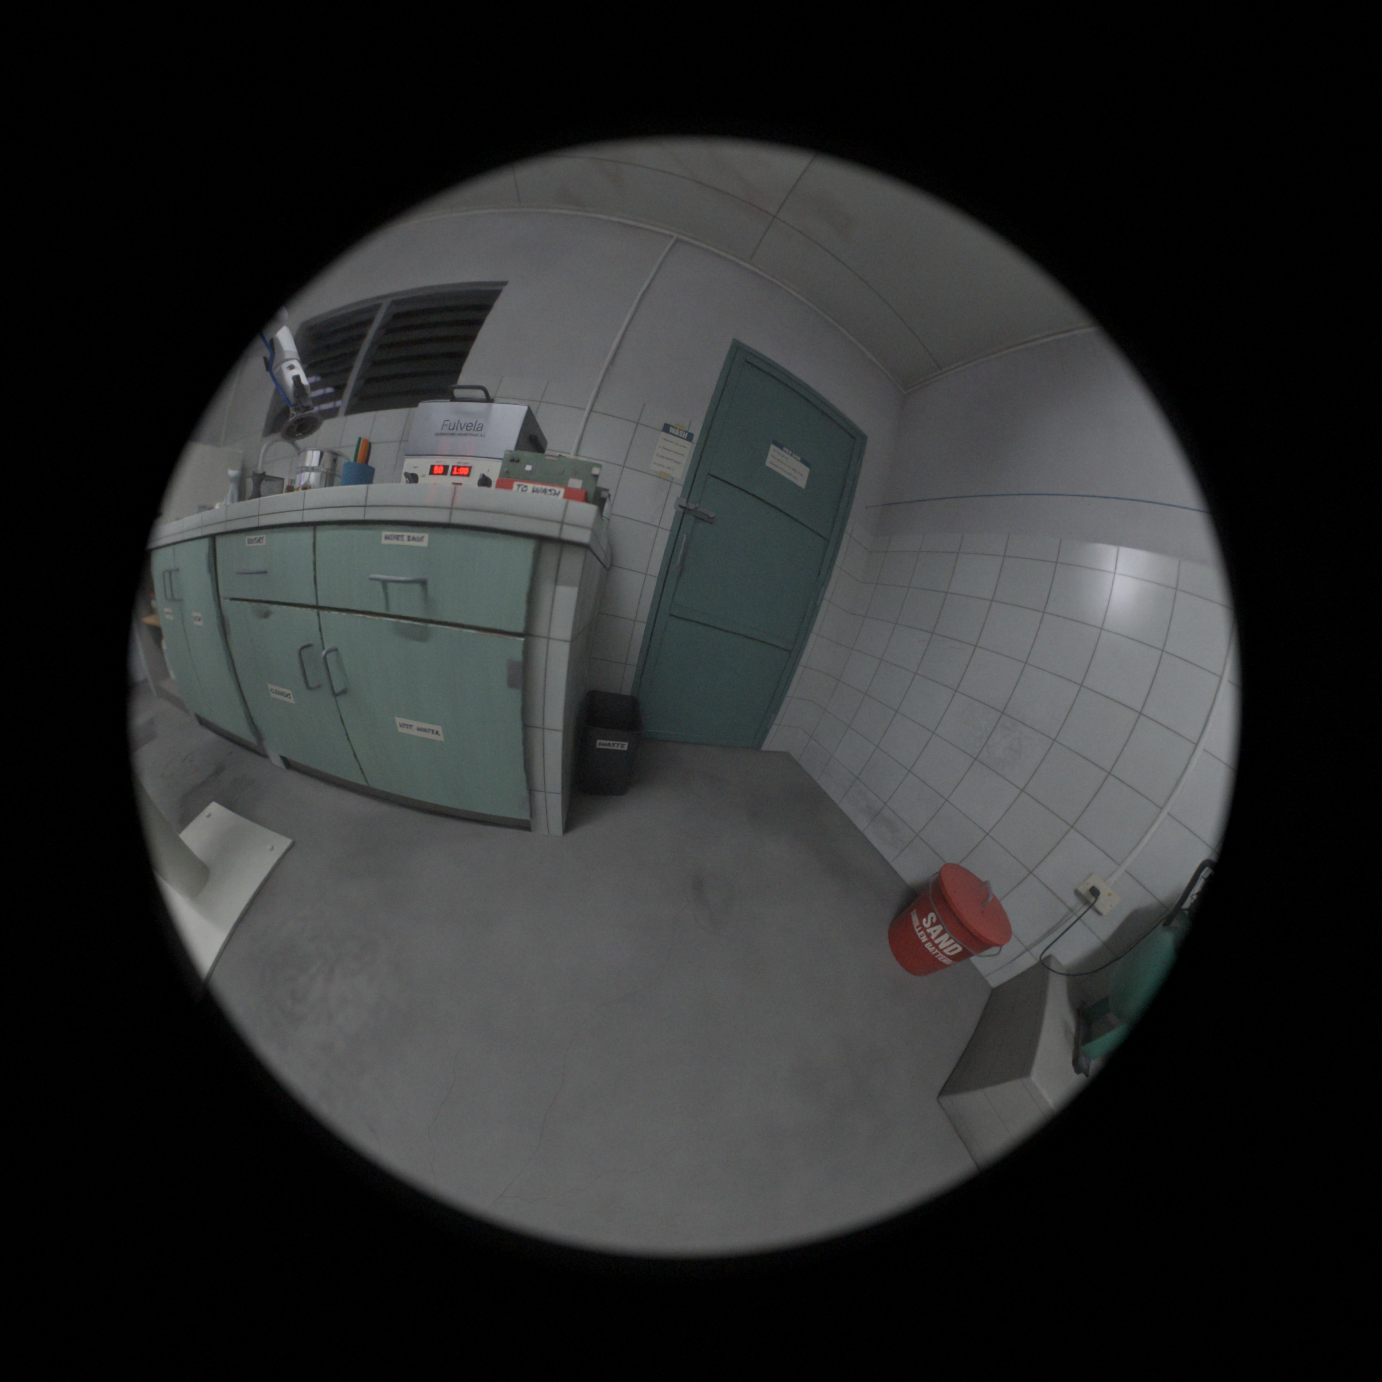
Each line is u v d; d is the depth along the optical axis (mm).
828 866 747
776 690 1337
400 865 338
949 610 703
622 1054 205
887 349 455
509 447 356
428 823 470
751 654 1212
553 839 611
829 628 1242
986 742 540
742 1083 171
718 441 742
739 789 1087
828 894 631
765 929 508
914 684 851
